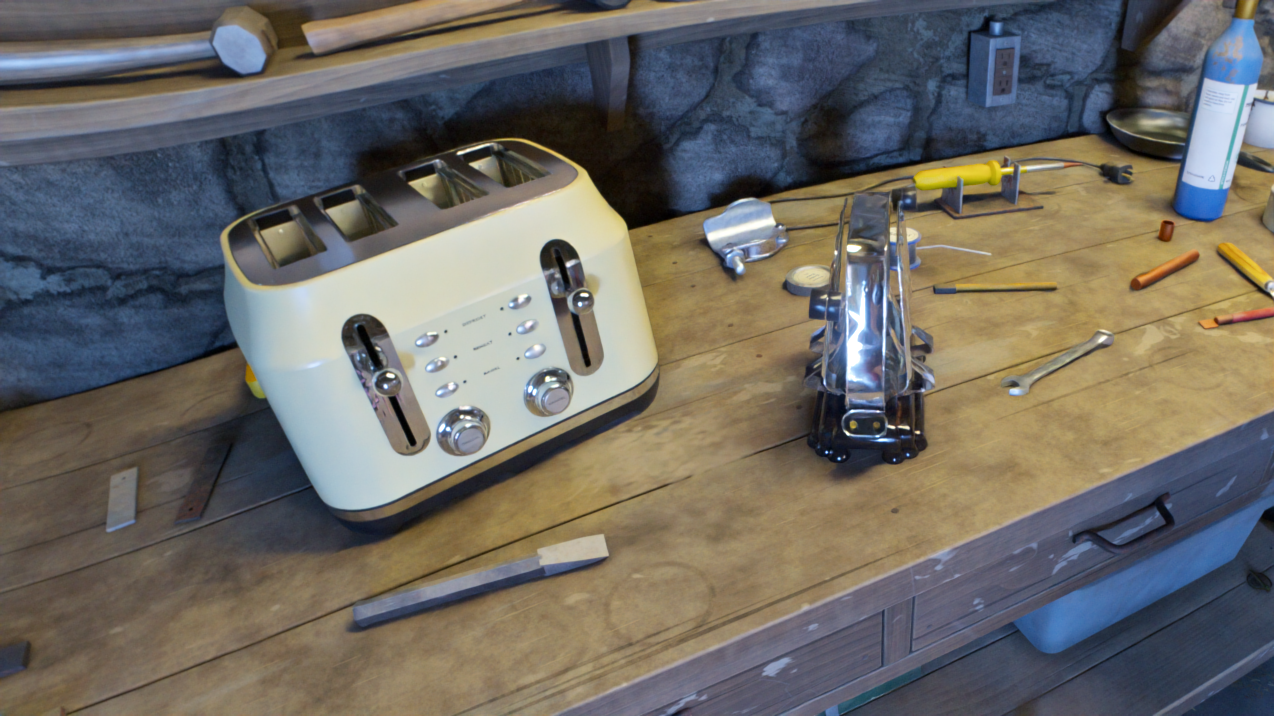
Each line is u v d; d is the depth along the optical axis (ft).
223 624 1.918
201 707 1.737
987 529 2.090
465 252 1.868
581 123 3.128
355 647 1.859
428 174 2.252
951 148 4.068
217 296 2.855
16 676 1.811
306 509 2.225
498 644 1.860
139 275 2.703
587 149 3.211
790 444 2.352
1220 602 4.902
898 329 2.392
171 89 2.036
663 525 2.128
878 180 3.820
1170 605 4.896
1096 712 4.380
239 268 1.768
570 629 1.888
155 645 1.872
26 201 2.398
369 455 1.942
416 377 1.915
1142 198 3.673
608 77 2.714
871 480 2.232
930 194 3.680
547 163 2.127
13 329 2.588
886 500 2.174
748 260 3.184
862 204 2.113
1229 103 3.087
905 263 2.146
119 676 1.804
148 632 1.903
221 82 2.077
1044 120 4.212
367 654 1.843
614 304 2.183
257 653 1.849
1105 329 2.788
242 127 2.479
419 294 1.833
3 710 1.739
